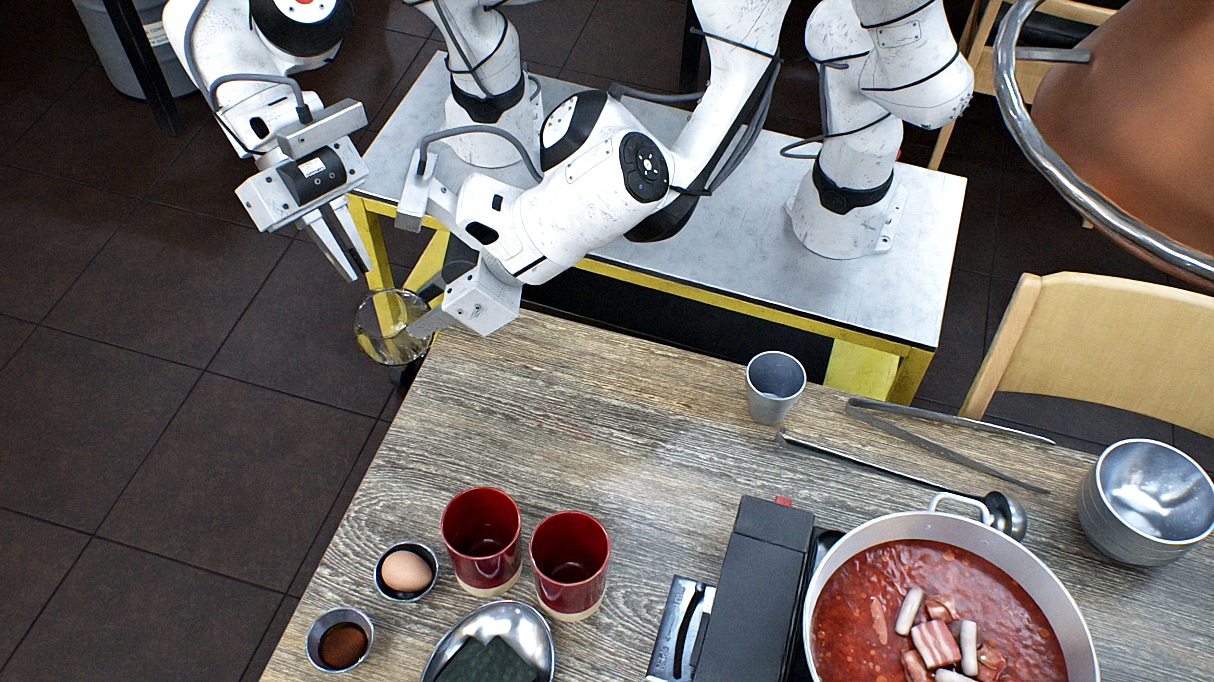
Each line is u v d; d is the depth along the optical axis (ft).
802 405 4.169
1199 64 1.273
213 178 8.130
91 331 7.190
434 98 5.909
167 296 7.399
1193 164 1.296
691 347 5.965
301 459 6.626
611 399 4.157
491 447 4.003
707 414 4.128
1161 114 1.314
